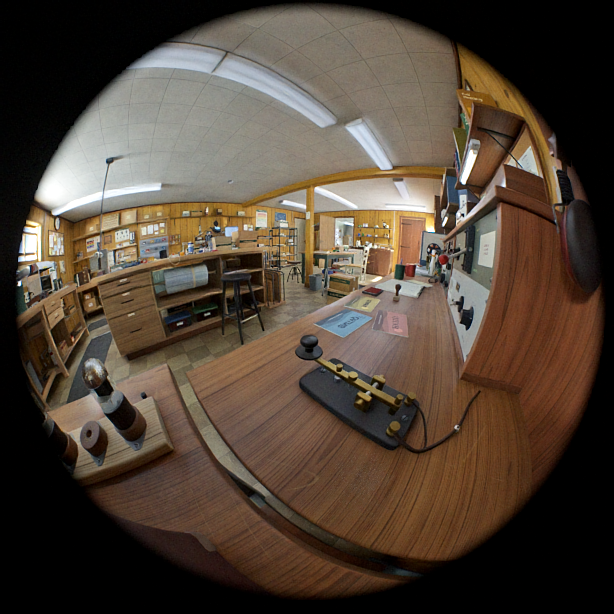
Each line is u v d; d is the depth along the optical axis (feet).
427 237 5.907
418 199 10.211
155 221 8.658
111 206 4.514
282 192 11.029
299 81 1.659
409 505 0.177
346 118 3.205
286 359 0.912
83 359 2.018
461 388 0.573
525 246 0.286
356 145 4.872
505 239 0.362
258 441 0.443
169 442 0.257
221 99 1.807
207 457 0.281
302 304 8.771
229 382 0.704
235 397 0.624
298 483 0.307
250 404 0.600
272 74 1.275
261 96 2.094
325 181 8.739
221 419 0.502
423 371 0.758
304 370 0.830
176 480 0.170
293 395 0.670
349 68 1.108
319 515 0.202
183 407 0.430
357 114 2.914
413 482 0.250
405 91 1.406
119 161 1.856
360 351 0.984
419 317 1.440
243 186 9.779
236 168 6.738
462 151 1.365
